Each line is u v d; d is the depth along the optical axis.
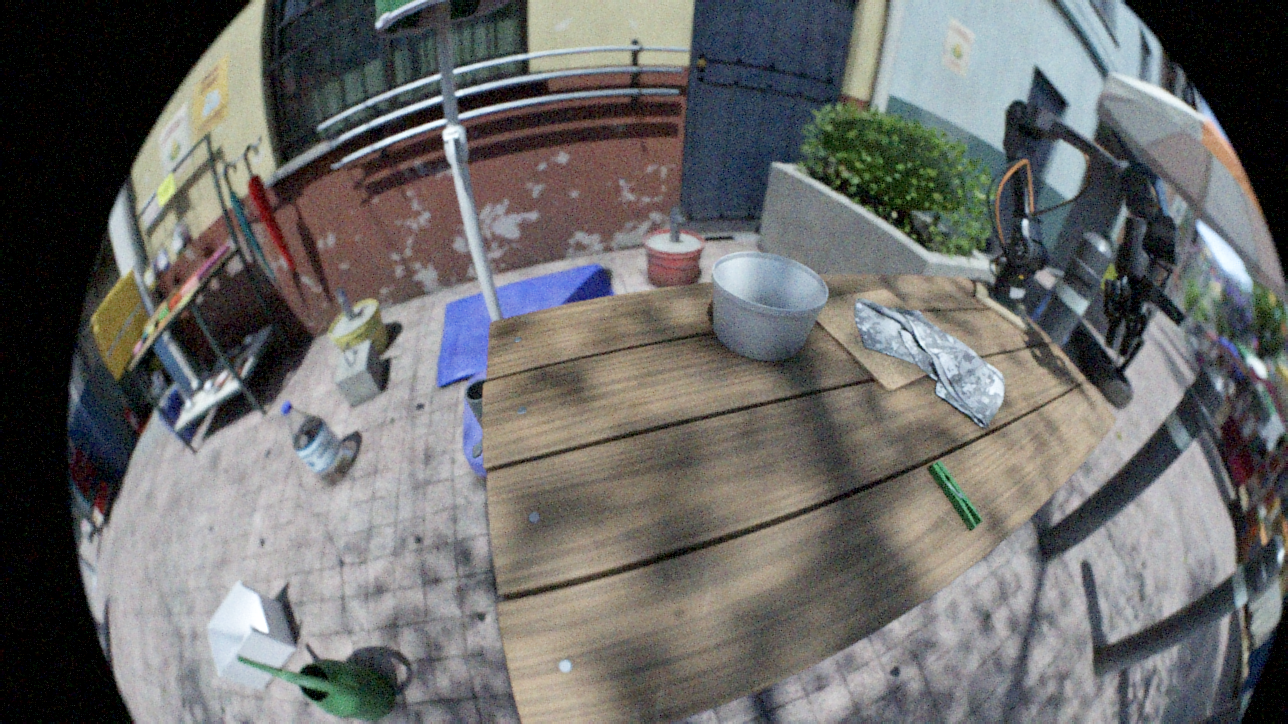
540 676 0.200
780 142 1.660
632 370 0.364
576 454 0.303
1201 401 0.297
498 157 1.251
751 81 1.330
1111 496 0.653
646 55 1.072
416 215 1.279
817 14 1.003
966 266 1.063
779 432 0.330
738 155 1.680
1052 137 0.300
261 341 1.066
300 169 0.756
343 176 0.930
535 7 0.726
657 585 0.244
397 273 1.446
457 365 1.241
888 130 0.986
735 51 1.175
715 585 0.247
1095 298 1.639
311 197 0.896
